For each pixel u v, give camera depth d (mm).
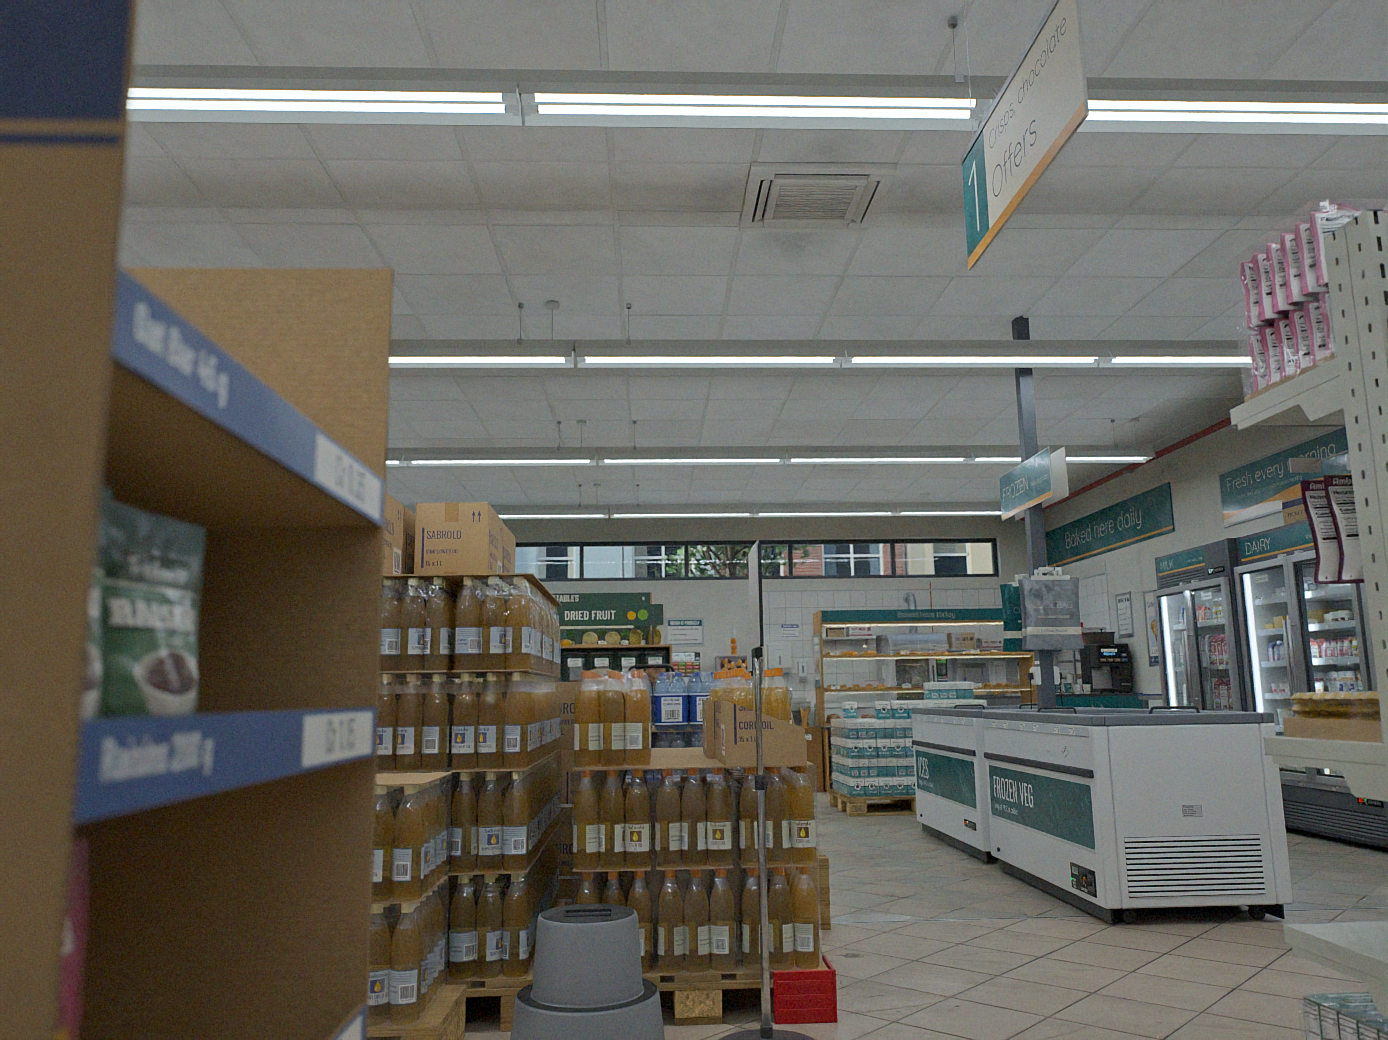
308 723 872
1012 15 3495
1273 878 4369
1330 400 1956
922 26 3545
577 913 2819
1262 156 4454
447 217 4898
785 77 3406
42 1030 492
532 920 3335
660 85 3348
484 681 4316
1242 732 4463
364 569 1114
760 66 3758
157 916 1047
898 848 6594
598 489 11400
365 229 5020
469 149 4293
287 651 1096
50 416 540
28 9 577
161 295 1153
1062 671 12611
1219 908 4662
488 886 3351
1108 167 4535
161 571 813
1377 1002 1842
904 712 8539
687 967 3224
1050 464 5796
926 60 3736
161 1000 1034
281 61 3681
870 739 8478
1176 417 8751
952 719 6456
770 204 4758
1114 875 4339
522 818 3435
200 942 1045
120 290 566
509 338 6562
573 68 3750
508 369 7179
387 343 1156
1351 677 6855
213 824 1064
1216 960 3779
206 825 1064
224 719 700
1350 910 4577
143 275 1156
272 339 1151
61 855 505
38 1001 494
